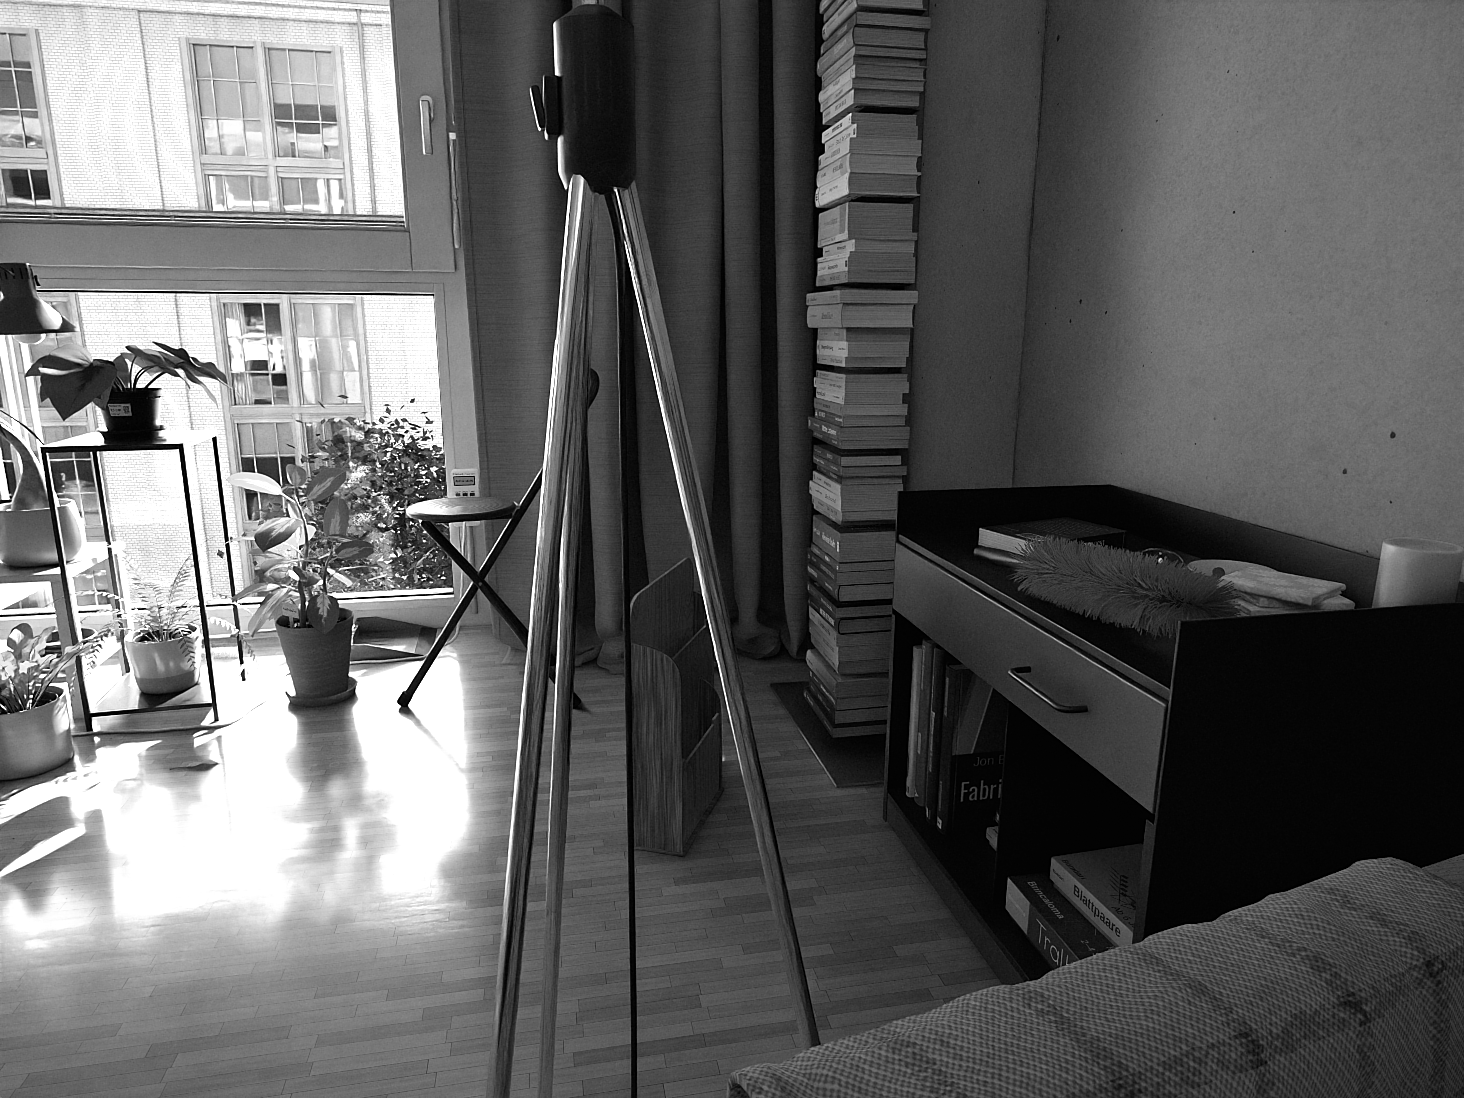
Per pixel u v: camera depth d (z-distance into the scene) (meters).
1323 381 1.169
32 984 1.247
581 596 2.515
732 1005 1.213
